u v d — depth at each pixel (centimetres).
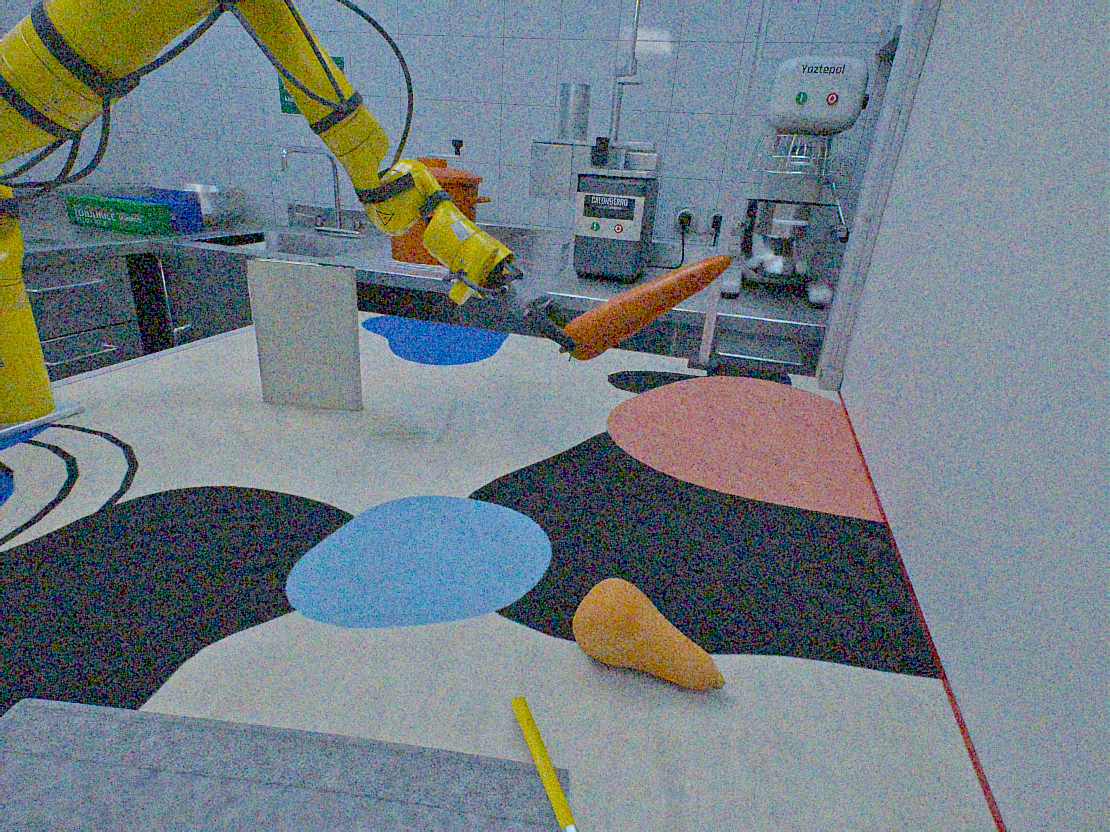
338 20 235.0
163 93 265.6
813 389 122.5
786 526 74.2
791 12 195.5
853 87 154.2
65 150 248.8
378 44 233.8
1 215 78.1
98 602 55.2
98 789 39.6
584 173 183.5
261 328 94.0
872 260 114.9
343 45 237.6
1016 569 45.3
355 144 78.8
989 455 52.7
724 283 179.5
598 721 46.7
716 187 217.6
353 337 93.2
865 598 62.6
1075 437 41.1
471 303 182.8
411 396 105.1
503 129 231.2
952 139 80.3
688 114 212.5
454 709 46.8
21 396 83.8
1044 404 45.6
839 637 57.0
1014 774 41.5
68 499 69.9
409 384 110.4
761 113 206.5
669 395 114.0
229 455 81.6
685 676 48.6
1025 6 65.0
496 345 136.7
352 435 89.5
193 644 51.3
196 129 266.9
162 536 64.5
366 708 46.5
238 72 253.0
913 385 76.5
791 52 198.9
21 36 65.9
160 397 97.7
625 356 135.3
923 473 67.5
